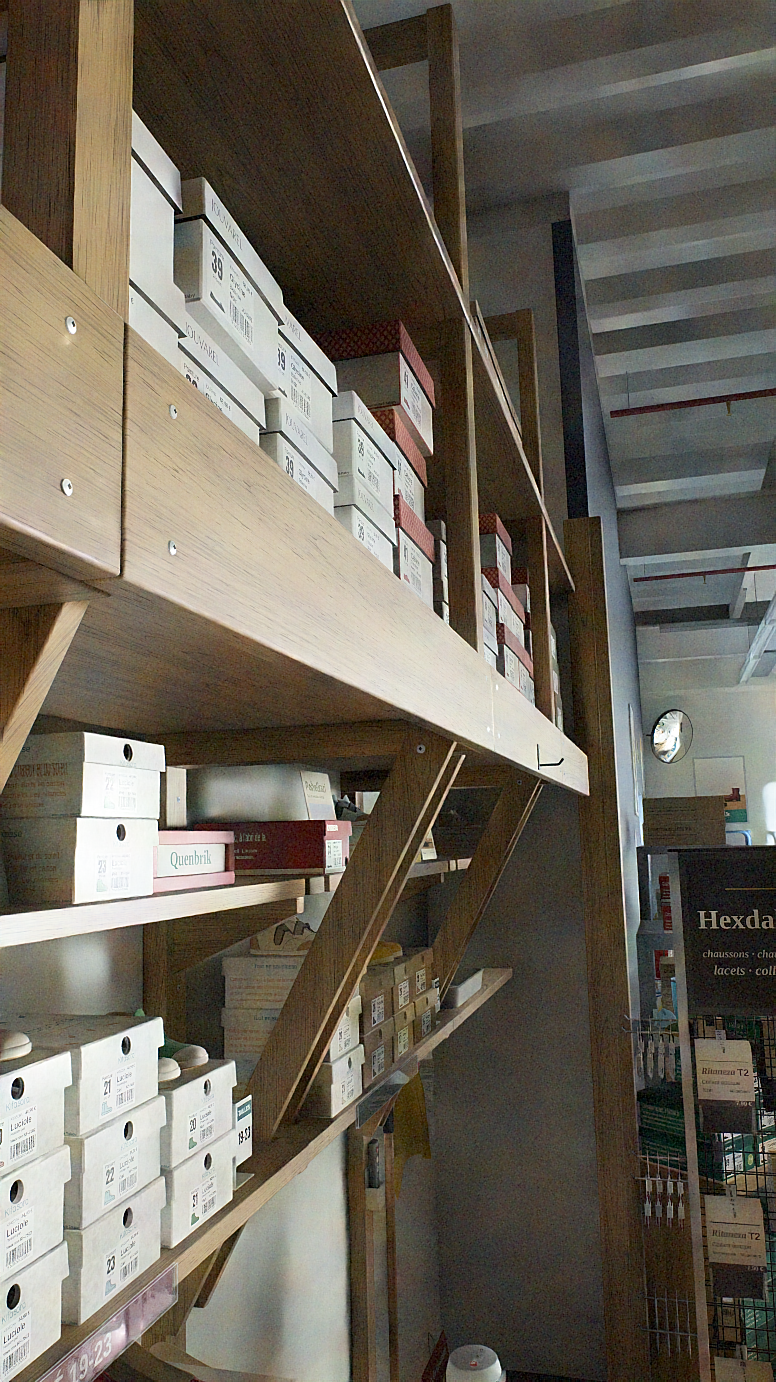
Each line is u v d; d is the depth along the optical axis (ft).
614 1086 10.605
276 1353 6.663
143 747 3.627
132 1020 3.610
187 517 1.848
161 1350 4.422
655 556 22.059
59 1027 3.515
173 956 5.343
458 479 5.182
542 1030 11.035
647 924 15.457
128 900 3.389
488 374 5.960
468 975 9.821
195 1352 5.595
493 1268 10.854
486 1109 11.097
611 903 10.860
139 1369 3.758
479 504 8.286
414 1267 10.070
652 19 9.788
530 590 8.511
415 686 3.494
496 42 10.110
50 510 1.424
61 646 1.818
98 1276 3.156
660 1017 15.108
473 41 10.124
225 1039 5.541
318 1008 4.934
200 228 2.594
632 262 14.158
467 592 5.088
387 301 5.121
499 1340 10.738
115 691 3.961
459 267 5.338
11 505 1.337
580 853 11.168
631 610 30.713
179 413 1.843
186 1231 3.727
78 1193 3.102
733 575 31.131
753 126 11.205
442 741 4.929
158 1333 4.952
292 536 2.386
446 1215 11.070
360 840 4.984
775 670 27.220
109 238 1.729
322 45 3.451
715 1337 8.880
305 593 2.450
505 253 12.376
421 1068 10.058
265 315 3.019
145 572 1.681
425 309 5.208
